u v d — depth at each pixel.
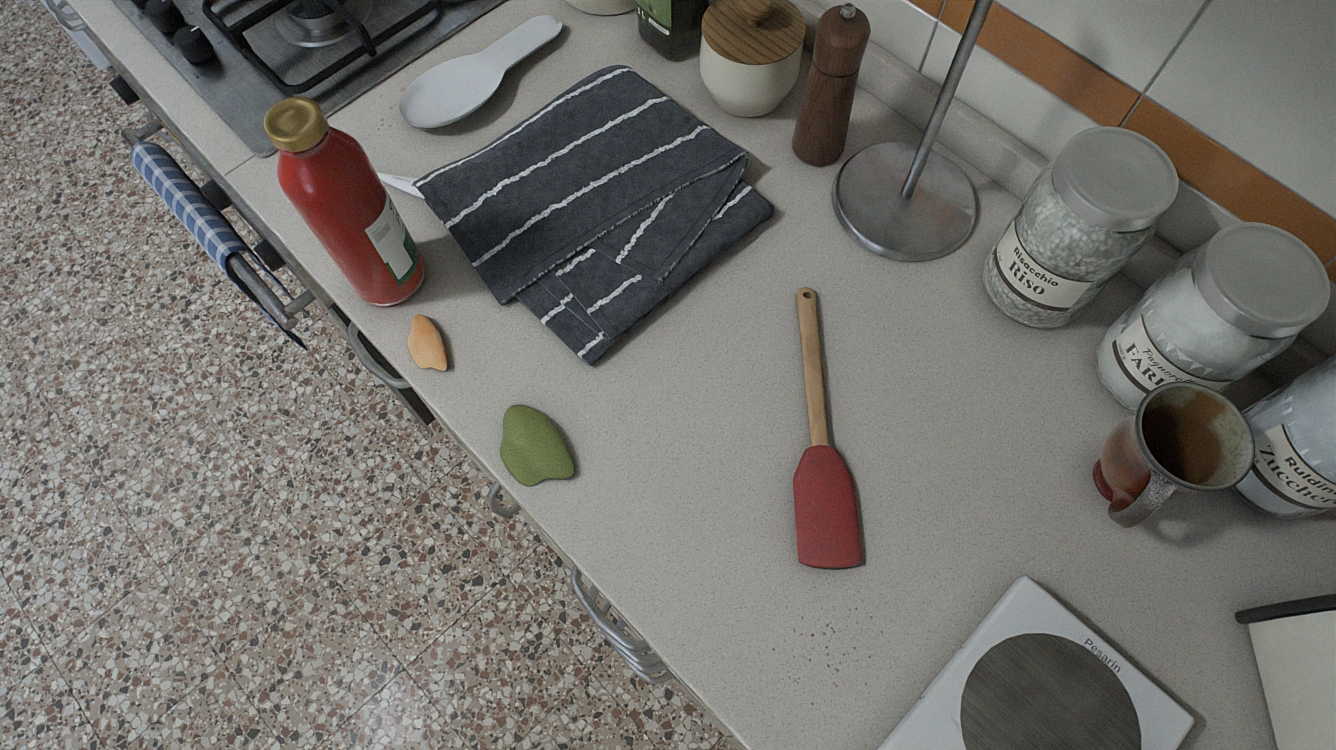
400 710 1.456
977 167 0.823
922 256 0.773
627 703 1.457
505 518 1.602
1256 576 0.651
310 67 0.890
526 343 0.750
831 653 0.633
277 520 1.606
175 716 1.455
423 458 1.656
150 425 1.695
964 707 0.590
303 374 1.739
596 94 0.826
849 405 0.720
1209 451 0.614
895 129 0.849
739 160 0.805
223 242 1.139
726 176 0.801
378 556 1.573
